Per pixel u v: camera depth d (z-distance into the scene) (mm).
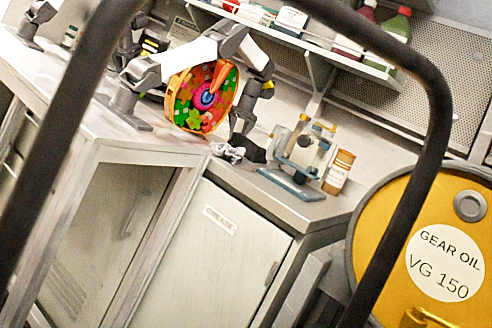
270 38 1687
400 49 457
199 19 1859
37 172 315
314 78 1507
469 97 1314
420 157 538
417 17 1493
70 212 848
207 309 1044
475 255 727
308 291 903
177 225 1146
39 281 840
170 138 1084
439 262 757
